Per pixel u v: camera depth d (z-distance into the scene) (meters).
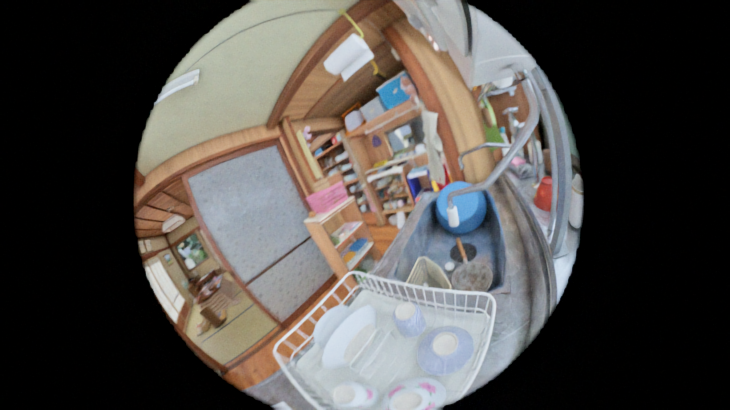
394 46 0.660
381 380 0.158
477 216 0.639
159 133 0.304
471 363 0.110
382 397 0.112
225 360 0.536
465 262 0.484
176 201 1.562
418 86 0.738
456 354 0.126
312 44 0.605
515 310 0.147
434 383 0.099
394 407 0.061
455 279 0.467
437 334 0.181
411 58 0.657
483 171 0.733
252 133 1.231
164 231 1.176
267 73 0.679
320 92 1.272
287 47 0.542
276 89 0.902
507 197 0.464
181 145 0.631
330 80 1.128
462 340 0.146
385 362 0.202
